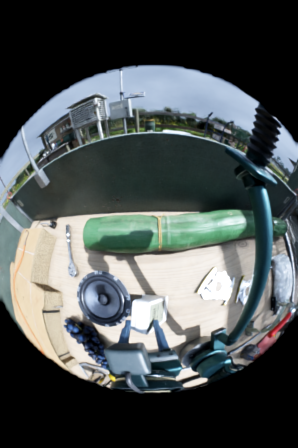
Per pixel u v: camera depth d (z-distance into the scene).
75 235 0.381
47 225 0.413
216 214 0.296
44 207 0.343
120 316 0.192
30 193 0.233
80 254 0.340
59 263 0.313
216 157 0.208
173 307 0.256
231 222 0.276
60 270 0.299
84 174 0.251
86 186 0.295
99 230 0.269
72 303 0.239
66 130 0.758
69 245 0.333
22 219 0.319
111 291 0.232
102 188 0.313
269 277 0.248
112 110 0.640
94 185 0.297
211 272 0.296
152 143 0.194
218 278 0.286
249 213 0.299
